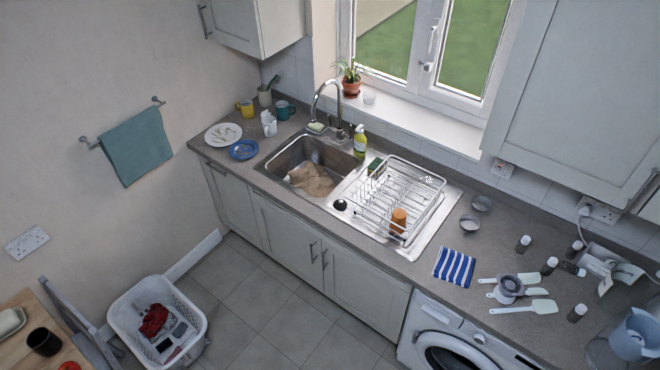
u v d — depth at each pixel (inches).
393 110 80.99
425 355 72.53
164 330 90.29
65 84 60.32
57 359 59.27
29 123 58.49
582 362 51.97
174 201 90.14
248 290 99.45
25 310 64.93
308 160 90.83
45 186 64.54
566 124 44.27
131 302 89.48
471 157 70.89
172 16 70.00
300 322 93.40
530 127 47.22
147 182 81.52
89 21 59.21
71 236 72.42
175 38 72.41
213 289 99.75
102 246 79.11
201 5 72.61
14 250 63.40
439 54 73.35
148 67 70.54
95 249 78.03
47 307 74.56
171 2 68.68
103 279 82.91
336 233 67.64
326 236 74.33
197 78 80.46
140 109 72.90
